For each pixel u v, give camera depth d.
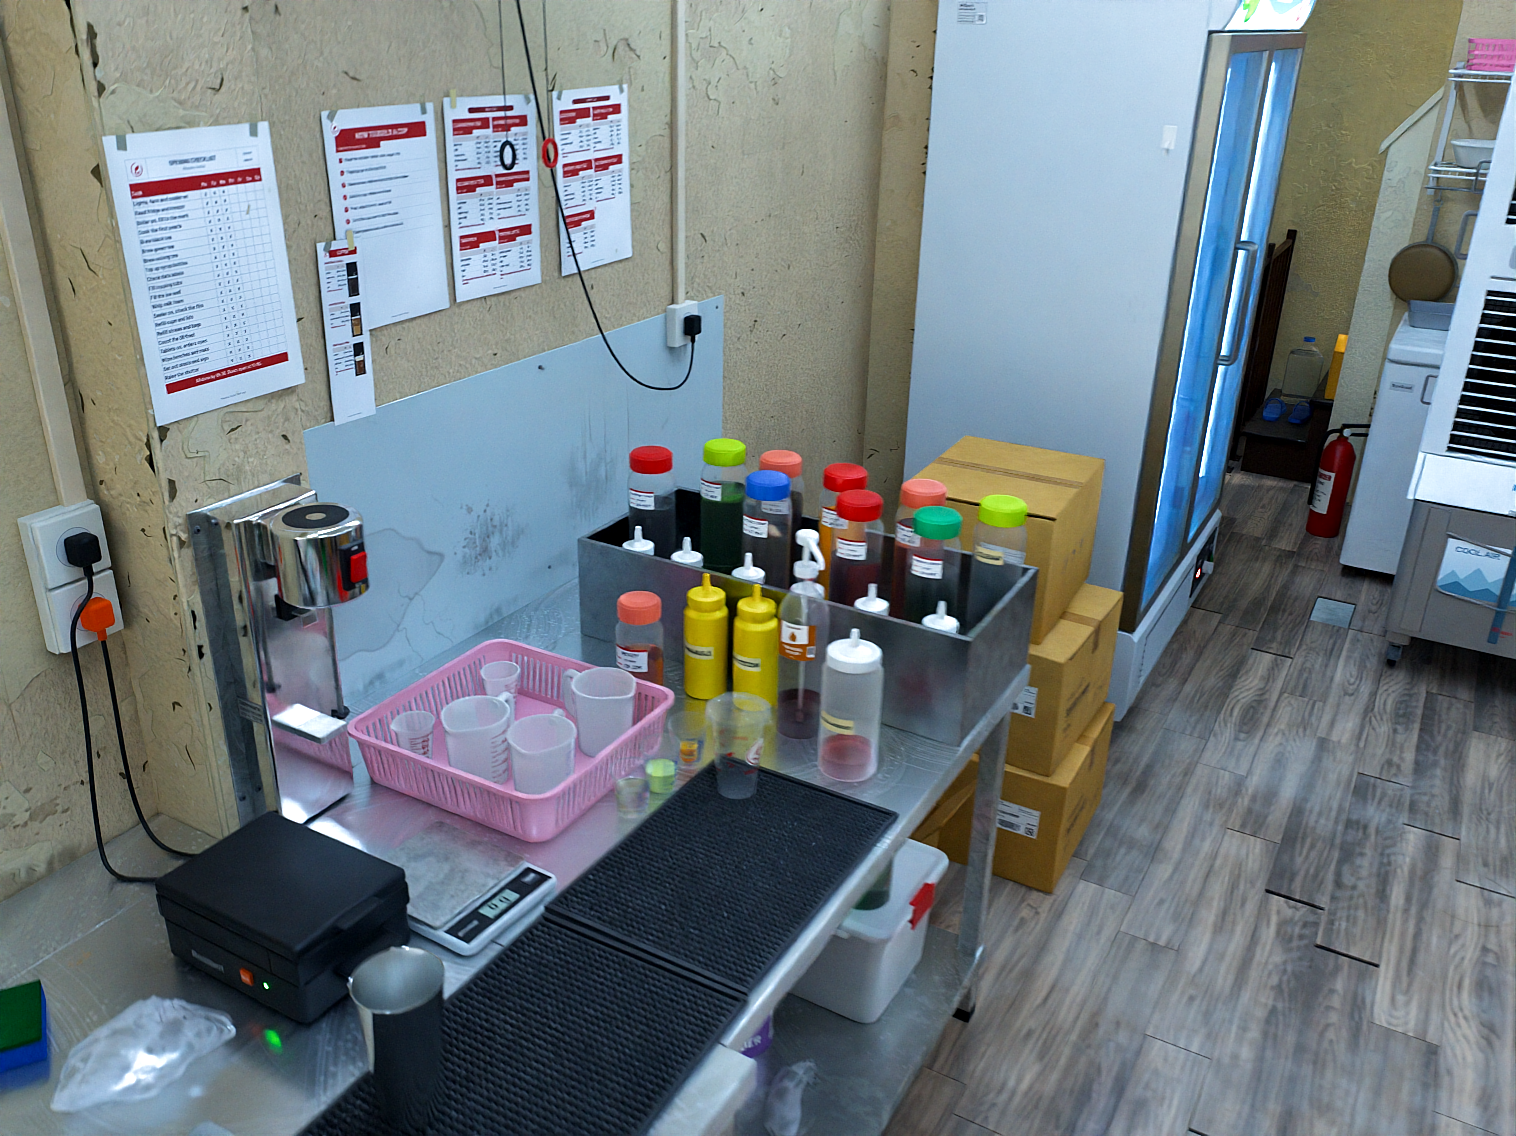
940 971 2.443
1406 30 5.537
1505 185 3.435
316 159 1.781
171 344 1.484
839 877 1.676
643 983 1.486
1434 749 3.567
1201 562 4.129
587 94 2.258
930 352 3.405
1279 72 3.737
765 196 2.896
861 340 3.536
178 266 1.469
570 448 2.448
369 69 1.827
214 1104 1.321
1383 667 4.024
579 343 2.399
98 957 1.517
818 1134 2.082
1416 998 2.652
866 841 1.753
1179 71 2.868
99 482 1.579
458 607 2.261
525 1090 1.340
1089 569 3.133
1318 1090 2.416
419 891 1.604
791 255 3.068
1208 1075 2.444
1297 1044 2.524
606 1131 1.295
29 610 1.554
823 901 1.631
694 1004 1.457
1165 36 2.857
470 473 2.209
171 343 1.484
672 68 2.468
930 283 3.337
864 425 3.688
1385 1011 2.615
